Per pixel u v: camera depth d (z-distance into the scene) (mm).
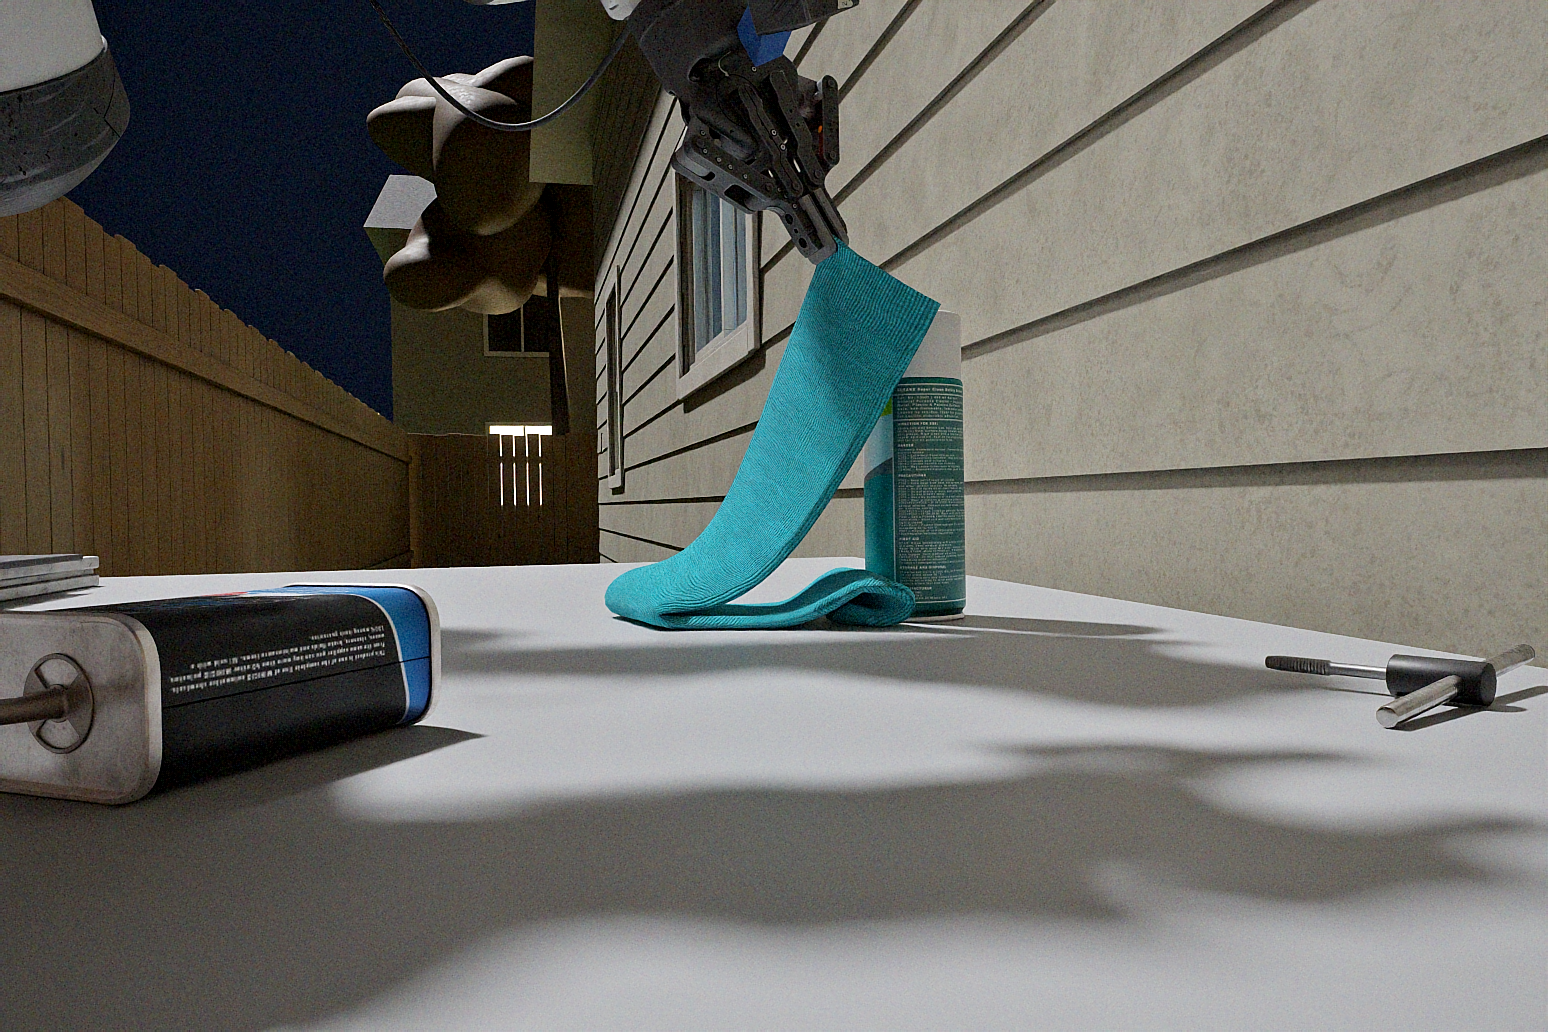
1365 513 675
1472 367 594
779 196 655
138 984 174
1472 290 596
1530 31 559
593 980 171
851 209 1673
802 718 376
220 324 4595
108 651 284
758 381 2325
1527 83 559
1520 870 215
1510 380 572
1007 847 233
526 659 534
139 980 175
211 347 4450
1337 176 686
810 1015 158
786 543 655
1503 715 363
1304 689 417
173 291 3970
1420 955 176
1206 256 814
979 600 805
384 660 350
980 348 1225
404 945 187
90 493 3158
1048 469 1061
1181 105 851
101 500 3240
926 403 663
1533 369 559
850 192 1680
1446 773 289
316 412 6548
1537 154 561
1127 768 299
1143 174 900
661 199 3757
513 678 475
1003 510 1173
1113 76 937
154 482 3715
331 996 168
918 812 260
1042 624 645
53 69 364
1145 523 908
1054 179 1050
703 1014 159
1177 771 295
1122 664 486
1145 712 377
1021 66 1111
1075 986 167
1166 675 454
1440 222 618
